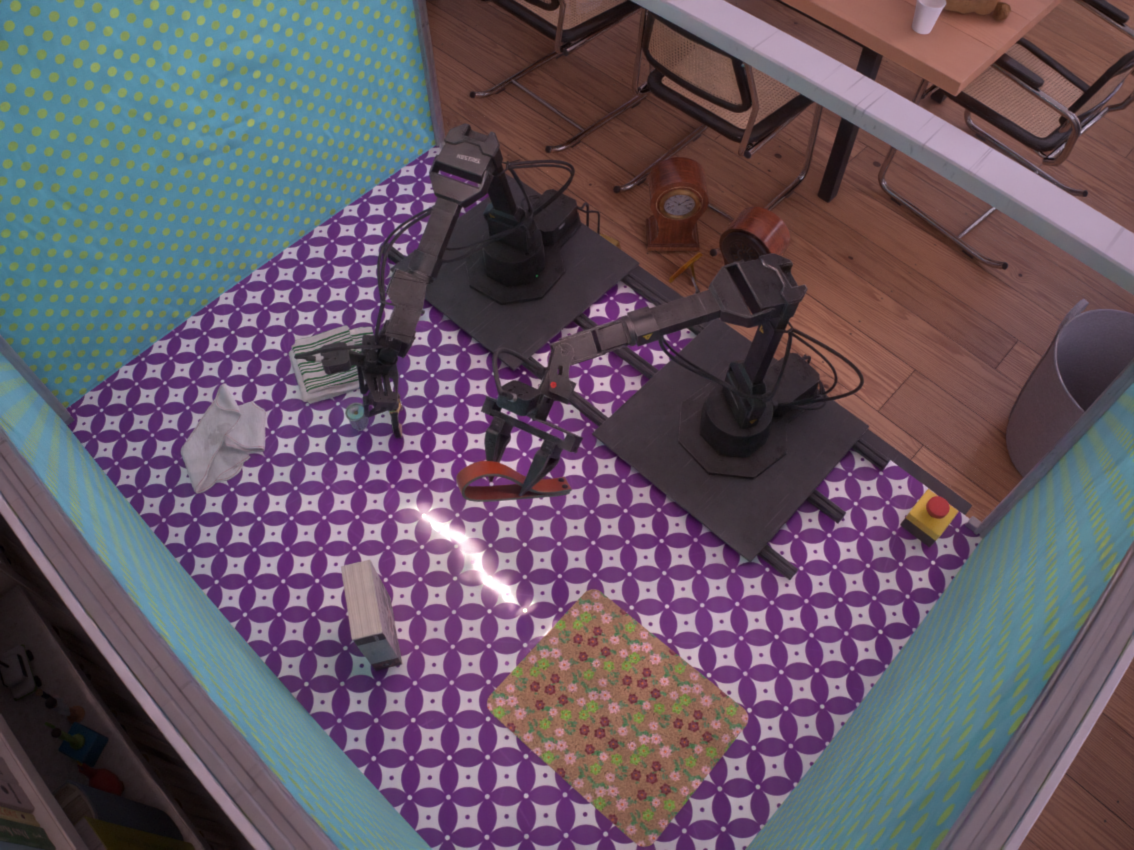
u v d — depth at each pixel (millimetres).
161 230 1655
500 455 1300
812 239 2900
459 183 1461
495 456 1284
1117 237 550
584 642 1494
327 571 1561
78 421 1720
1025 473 2416
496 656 1484
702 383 1731
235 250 1835
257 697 889
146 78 1431
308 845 384
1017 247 2891
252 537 1594
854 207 2976
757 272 1299
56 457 965
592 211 1951
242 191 1750
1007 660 664
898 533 1596
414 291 1471
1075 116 2292
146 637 433
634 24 3494
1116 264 539
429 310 1857
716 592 1541
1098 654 431
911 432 2524
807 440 1666
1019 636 687
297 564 1568
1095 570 607
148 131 1499
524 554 1579
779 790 1371
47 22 1242
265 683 1132
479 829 1343
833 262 2849
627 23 3497
